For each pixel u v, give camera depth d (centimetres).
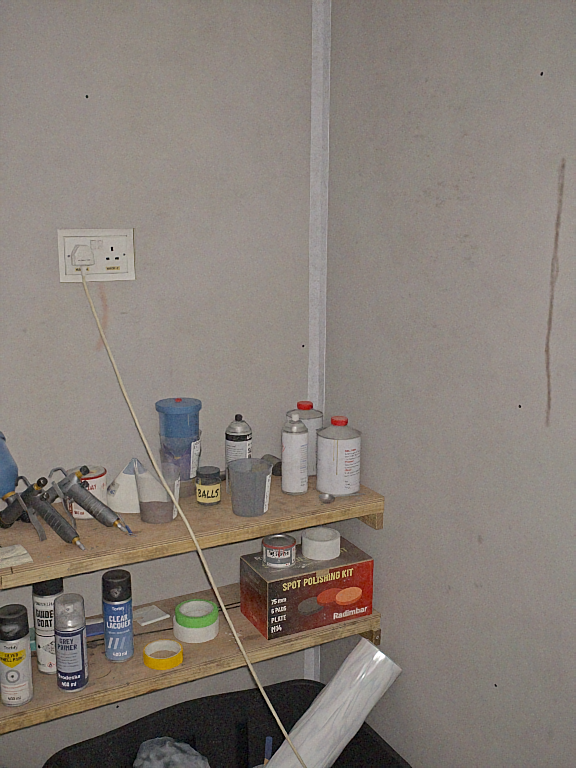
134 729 215.1
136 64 186.9
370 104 192.6
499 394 164.1
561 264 147.0
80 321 192.2
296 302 218.2
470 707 181.8
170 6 188.0
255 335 214.4
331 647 234.3
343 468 201.7
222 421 214.7
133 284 196.4
